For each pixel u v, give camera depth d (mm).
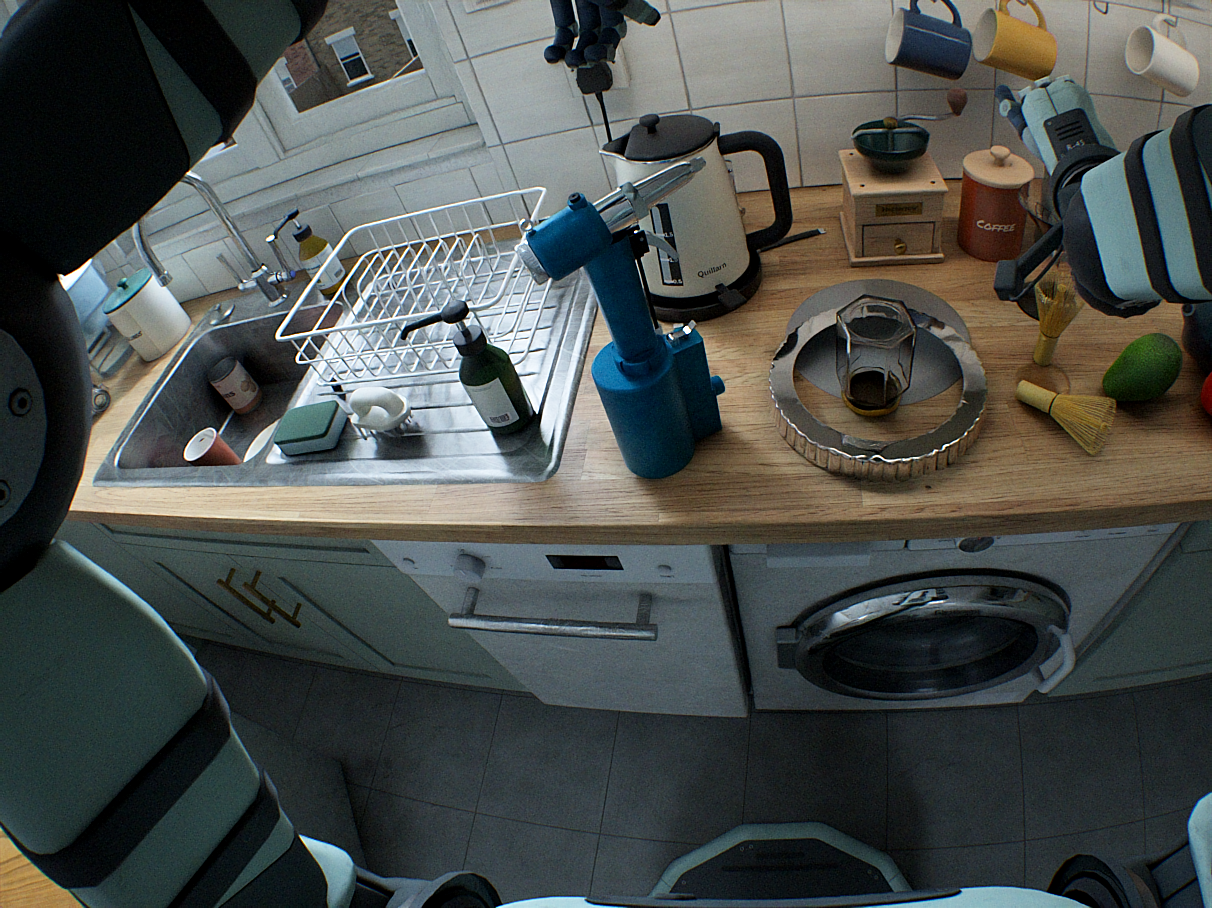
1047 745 1059
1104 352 589
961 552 700
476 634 1042
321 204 1103
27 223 86
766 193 948
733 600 913
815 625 850
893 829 1067
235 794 149
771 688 1170
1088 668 878
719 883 909
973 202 685
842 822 1109
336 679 1636
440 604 960
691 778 1258
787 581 814
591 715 1409
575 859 1200
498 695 1499
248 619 1366
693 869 936
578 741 1376
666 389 570
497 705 1482
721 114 864
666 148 652
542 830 1258
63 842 93
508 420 732
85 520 965
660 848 1175
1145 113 664
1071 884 180
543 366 819
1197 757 884
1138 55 578
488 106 909
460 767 1397
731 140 669
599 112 893
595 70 785
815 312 746
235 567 1066
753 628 949
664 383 563
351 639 1265
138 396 1123
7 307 80
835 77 782
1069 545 655
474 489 709
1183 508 462
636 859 1172
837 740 1222
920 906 169
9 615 87
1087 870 173
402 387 873
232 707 1651
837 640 833
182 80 111
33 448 87
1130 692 1049
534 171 991
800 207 901
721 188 696
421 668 1350
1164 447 496
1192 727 931
